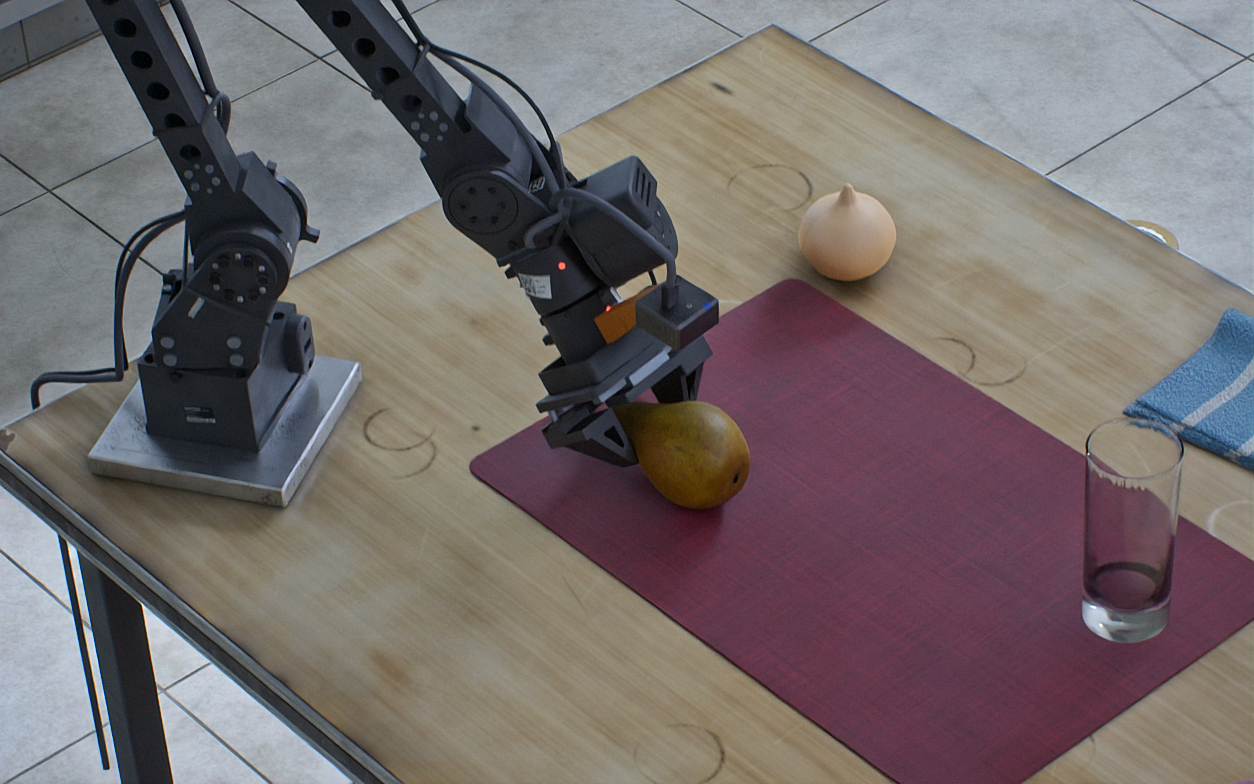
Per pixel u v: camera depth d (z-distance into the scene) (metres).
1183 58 4.304
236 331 2.523
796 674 2.394
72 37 4.417
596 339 2.501
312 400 2.622
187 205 2.486
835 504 2.529
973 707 2.362
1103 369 2.639
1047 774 2.312
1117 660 2.391
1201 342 2.659
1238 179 4.103
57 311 4.003
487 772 2.336
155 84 2.459
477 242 2.469
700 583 2.470
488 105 2.457
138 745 2.801
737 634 2.427
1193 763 2.314
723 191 2.837
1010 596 2.445
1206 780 2.302
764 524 2.516
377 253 2.792
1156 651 2.396
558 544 2.511
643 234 2.395
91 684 2.875
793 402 2.622
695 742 2.349
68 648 3.562
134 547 2.528
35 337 3.967
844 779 2.317
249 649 2.439
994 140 4.186
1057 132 4.193
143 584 2.515
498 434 2.610
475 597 2.471
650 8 4.443
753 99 2.938
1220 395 2.599
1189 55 4.308
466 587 2.479
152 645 3.560
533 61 4.360
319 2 2.372
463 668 2.415
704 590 2.464
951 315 2.698
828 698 2.374
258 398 2.562
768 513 2.525
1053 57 4.318
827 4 4.433
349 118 4.281
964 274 2.738
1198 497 2.521
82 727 3.472
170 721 3.473
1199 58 4.302
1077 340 2.667
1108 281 2.723
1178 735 2.335
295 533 2.533
